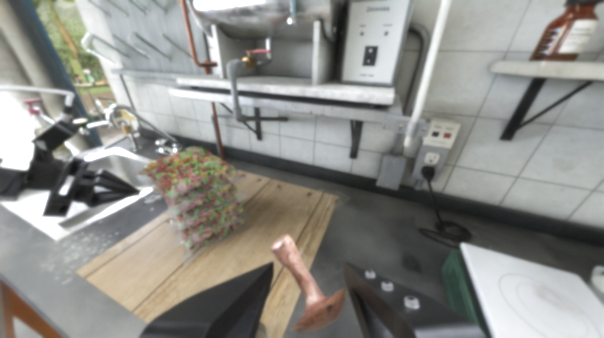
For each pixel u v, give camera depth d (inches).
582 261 19.04
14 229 20.64
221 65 20.45
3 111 54.15
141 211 23.49
